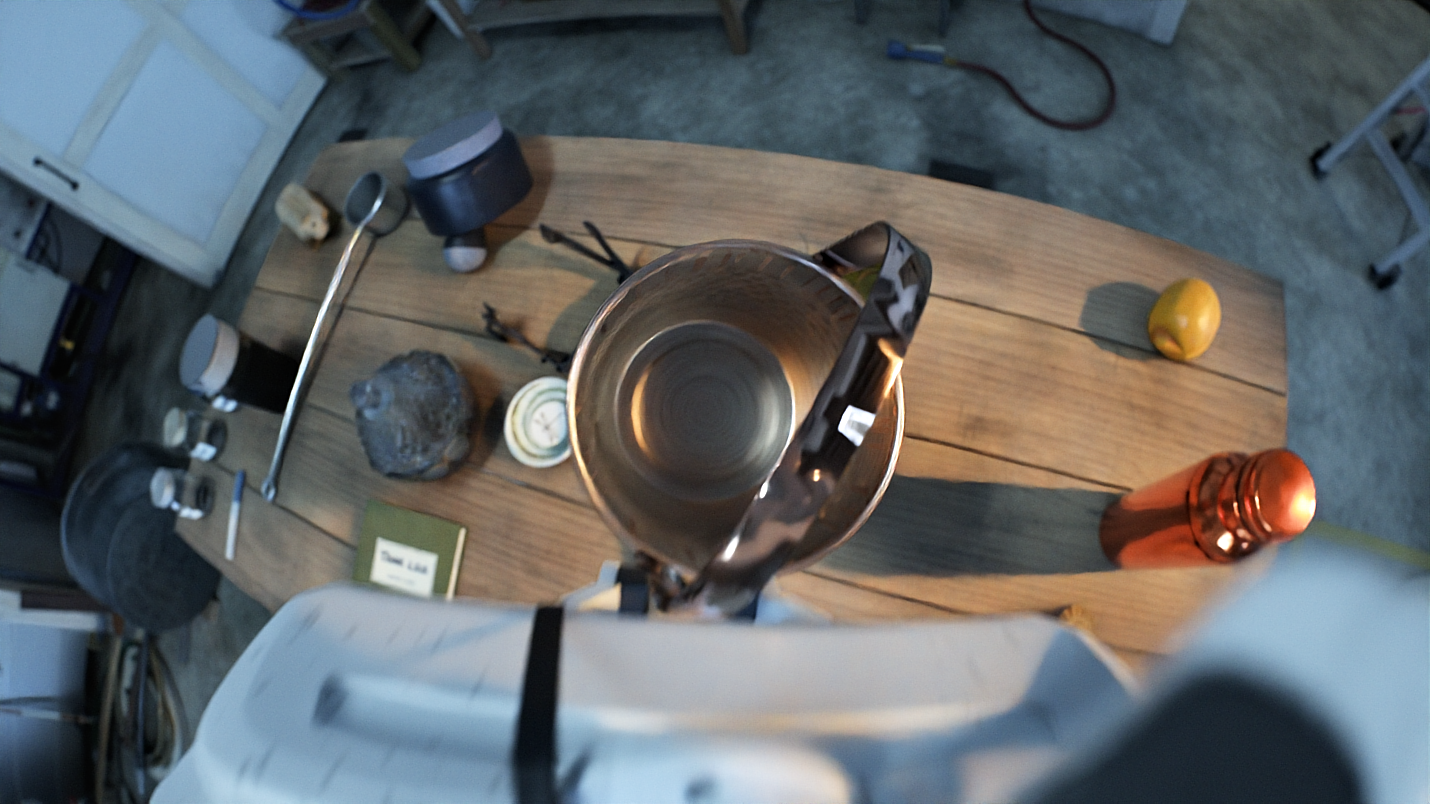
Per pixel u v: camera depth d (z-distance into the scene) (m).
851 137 1.668
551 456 0.636
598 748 0.082
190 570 1.615
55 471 2.163
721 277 0.299
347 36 2.392
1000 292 0.596
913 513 0.562
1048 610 0.512
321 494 0.709
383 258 0.785
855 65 1.739
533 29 2.111
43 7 0.868
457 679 0.106
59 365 2.416
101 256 2.550
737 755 0.078
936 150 1.605
